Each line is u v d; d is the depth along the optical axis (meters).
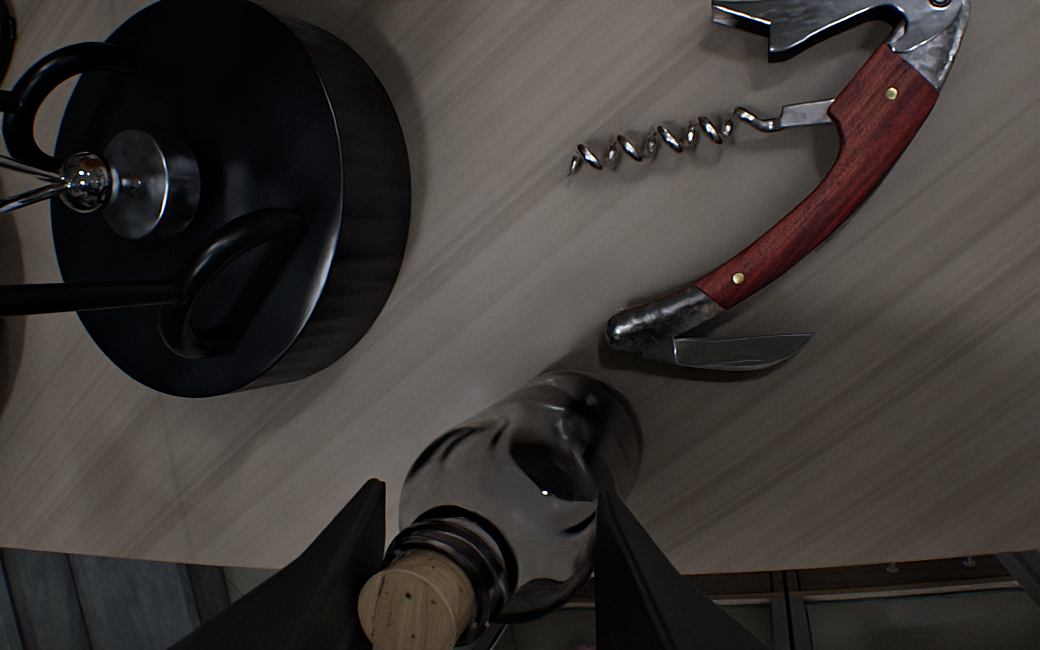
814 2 0.145
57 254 0.195
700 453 0.175
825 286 0.162
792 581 0.928
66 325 0.243
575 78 0.175
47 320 0.246
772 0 0.148
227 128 0.170
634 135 0.172
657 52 0.168
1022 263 0.147
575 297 0.181
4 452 0.264
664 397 0.177
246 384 0.176
